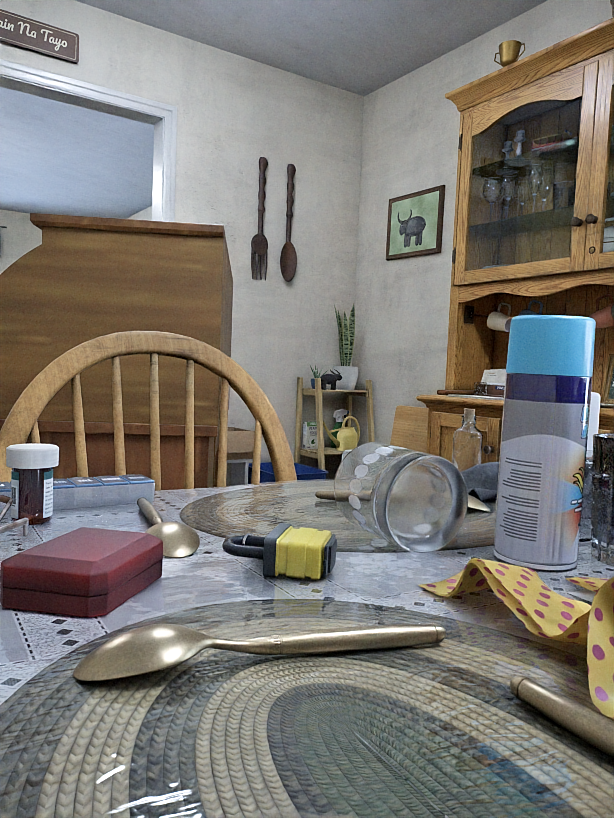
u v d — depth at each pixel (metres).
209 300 1.570
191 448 0.993
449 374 2.797
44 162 5.302
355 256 3.814
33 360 1.544
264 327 3.524
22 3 2.796
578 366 0.505
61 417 1.557
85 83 2.936
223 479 1.012
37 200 6.591
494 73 2.545
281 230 3.538
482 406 2.469
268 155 3.465
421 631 0.353
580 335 0.503
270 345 3.552
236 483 3.356
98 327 1.552
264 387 3.550
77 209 6.903
